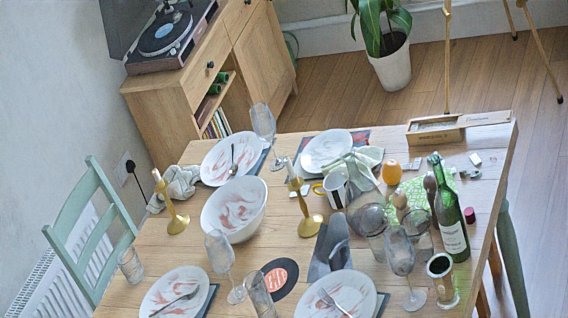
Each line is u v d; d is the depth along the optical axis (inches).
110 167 171.73
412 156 118.19
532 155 155.14
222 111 177.25
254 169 131.54
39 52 156.37
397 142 121.59
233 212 124.93
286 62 196.11
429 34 192.05
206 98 174.93
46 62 157.79
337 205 117.01
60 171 160.33
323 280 107.93
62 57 161.19
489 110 168.59
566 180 147.46
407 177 115.76
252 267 117.04
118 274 128.85
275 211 122.96
